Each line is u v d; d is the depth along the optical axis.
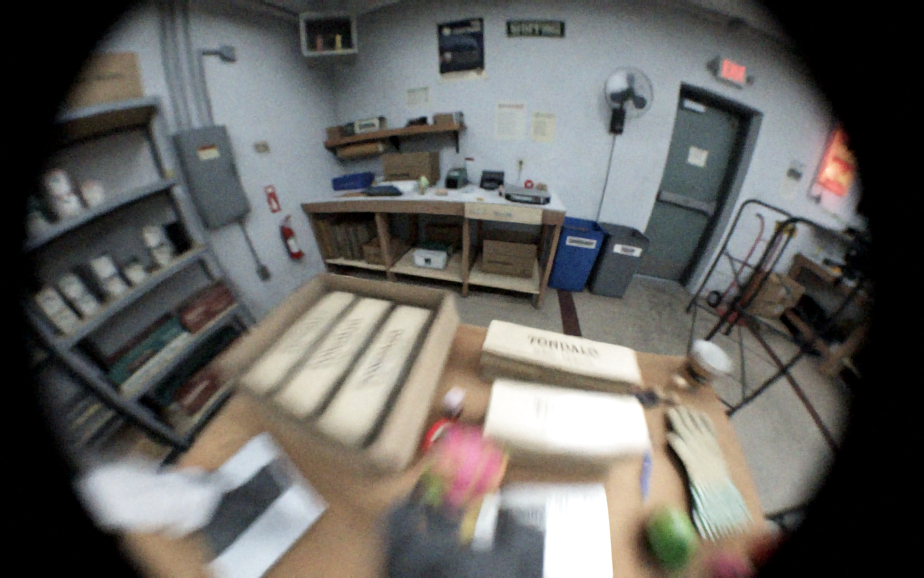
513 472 0.296
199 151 0.862
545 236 2.160
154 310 0.812
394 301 0.533
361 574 0.164
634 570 0.128
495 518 0.237
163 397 0.743
